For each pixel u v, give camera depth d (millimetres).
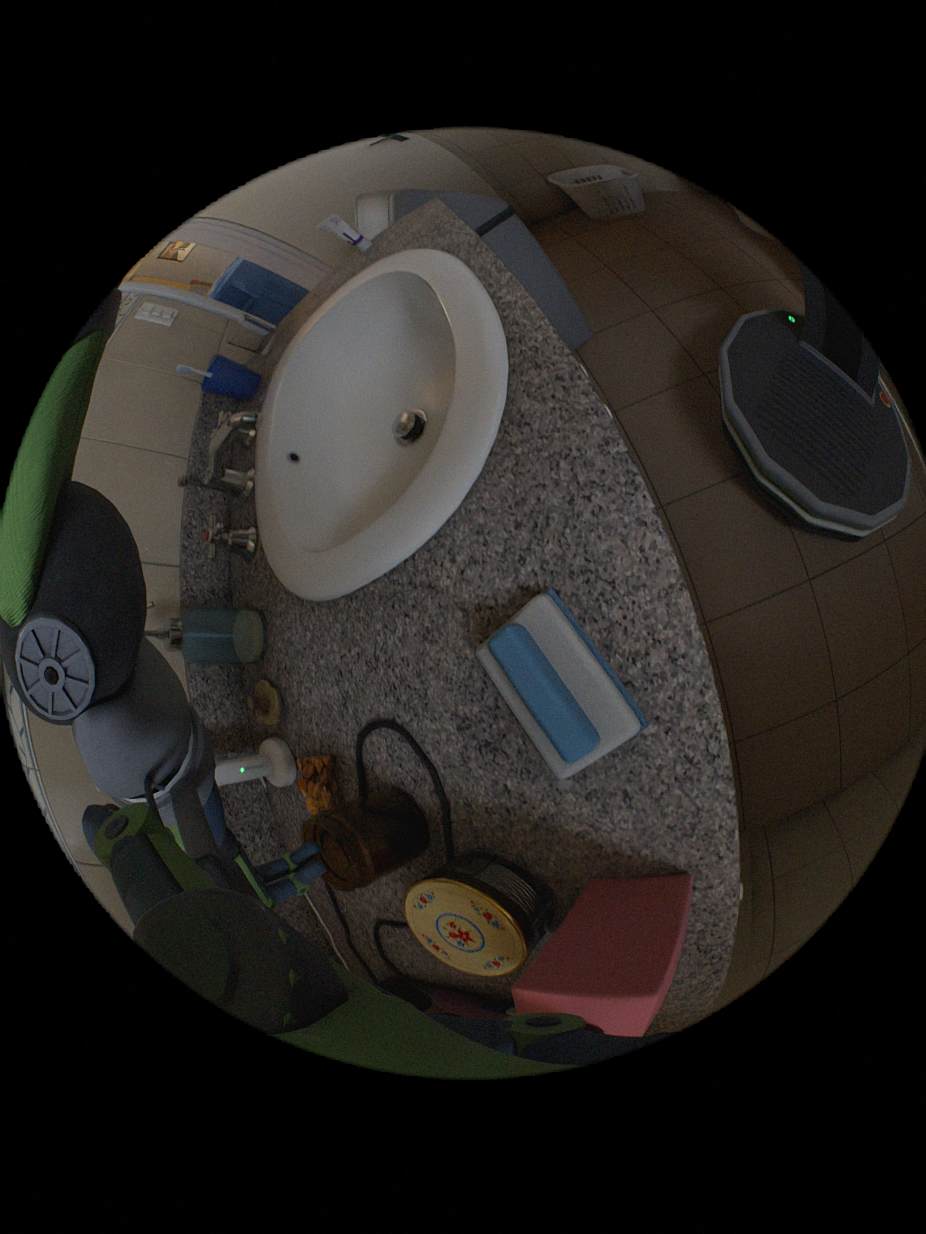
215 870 65
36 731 187
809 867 417
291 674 418
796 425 564
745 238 651
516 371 286
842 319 256
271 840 422
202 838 83
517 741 269
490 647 236
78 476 318
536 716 218
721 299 820
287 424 507
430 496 309
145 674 103
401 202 470
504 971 195
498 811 272
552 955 145
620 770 229
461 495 299
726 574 881
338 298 441
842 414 480
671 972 115
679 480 954
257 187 463
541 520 270
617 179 685
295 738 412
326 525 496
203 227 550
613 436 243
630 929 150
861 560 642
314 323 467
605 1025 85
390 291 434
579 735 203
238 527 525
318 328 477
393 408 545
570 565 257
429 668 313
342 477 559
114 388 370
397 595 335
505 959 196
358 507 545
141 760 83
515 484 282
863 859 243
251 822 412
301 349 491
